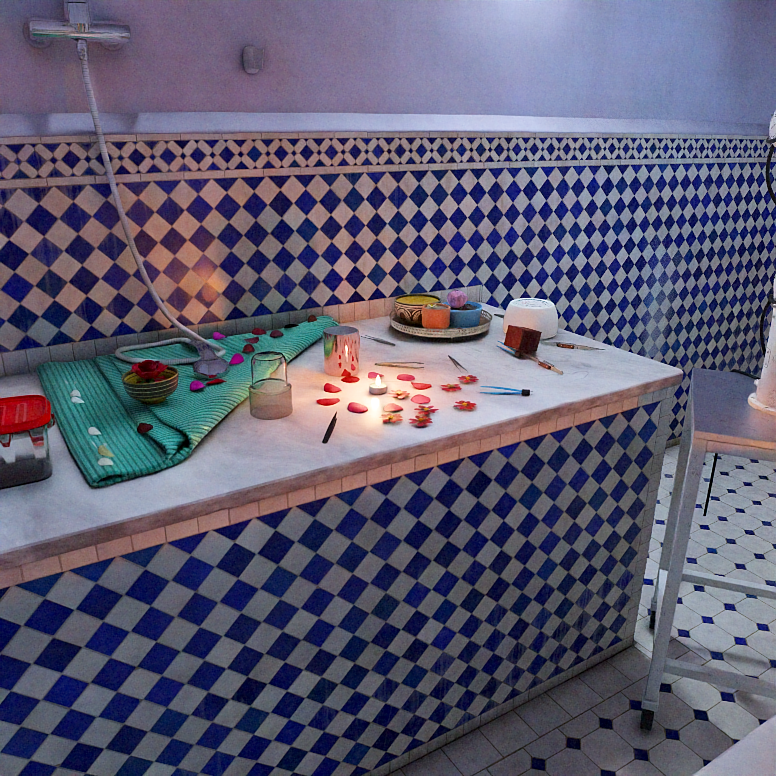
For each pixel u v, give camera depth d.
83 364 1.610
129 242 1.582
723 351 3.069
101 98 1.551
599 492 1.596
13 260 1.511
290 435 1.280
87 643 1.039
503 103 2.123
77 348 1.640
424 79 1.958
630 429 1.585
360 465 1.200
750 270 2.993
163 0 1.554
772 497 2.655
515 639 1.603
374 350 1.760
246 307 1.834
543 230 2.301
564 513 1.552
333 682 1.337
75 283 1.594
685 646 1.891
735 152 2.725
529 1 2.059
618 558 1.724
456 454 1.320
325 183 1.847
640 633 1.941
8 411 1.116
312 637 1.272
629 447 1.604
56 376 1.512
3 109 1.458
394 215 1.987
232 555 1.126
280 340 1.718
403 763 1.529
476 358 1.704
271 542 1.159
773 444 1.305
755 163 2.811
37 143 1.468
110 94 1.558
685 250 2.718
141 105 1.599
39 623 0.988
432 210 2.050
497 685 1.622
